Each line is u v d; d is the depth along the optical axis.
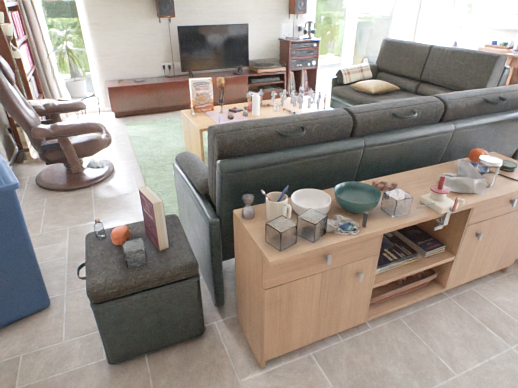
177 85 4.625
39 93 4.183
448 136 1.839
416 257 1.678
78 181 2.936
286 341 1.462
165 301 1.464
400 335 1.660
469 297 1.866
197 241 1.871
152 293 1.417
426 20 6.014
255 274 1.331
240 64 5.095
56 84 4.319
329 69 6.180
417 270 1.627
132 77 4.786
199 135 3.074
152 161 3.352
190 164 1.855
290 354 1.574
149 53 4.742
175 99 4.692
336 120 1.601
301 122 1.550
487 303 1.829
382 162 1.751
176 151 3.572
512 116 1.974
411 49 3.948
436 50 3.685
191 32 4.657
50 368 1.519
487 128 1.936
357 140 1.624
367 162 1.706
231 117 3.232
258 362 1.528
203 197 1.701
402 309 1.797
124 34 4.533
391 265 1.623
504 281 1.968
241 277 1.518
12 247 1.580
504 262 1.931
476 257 1.786
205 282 1.899
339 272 1.404
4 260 1.580
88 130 2.653
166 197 2.762
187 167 1.850
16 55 3.231
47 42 4.391
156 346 1.552
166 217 1.730
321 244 1.244
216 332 1.678
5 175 1.463
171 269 1.418
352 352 1.582
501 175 1.703
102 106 4.831
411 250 1.690
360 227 1.333
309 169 1.579
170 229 1.644
